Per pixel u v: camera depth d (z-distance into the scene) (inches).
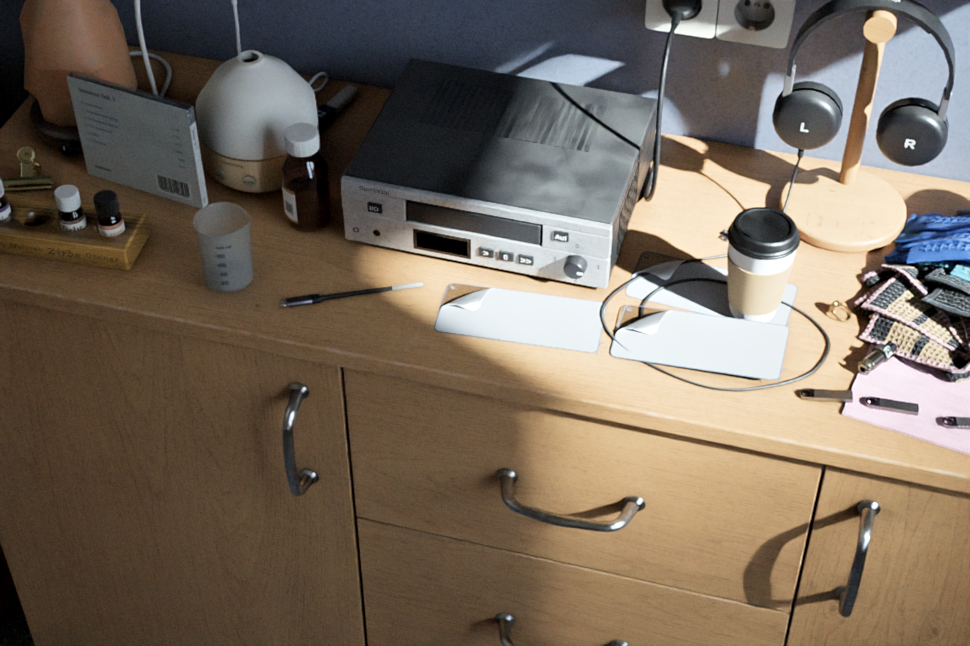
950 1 59.70
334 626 70.62
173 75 70.35
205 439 63.93
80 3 62.67
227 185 63.73
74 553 72.41
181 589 72.01
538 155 60.57
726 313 58.89
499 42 66.54
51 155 66.02
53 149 66.33
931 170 64.98
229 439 63.50
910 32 61.02
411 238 60.48
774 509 57.41
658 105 59.35
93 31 63.36
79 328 61.34
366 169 59.92
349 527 65.30
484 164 60.15
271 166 62.81
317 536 66.34
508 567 64.16
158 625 74.67
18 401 65.65
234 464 64.53
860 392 55.72
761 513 57.75
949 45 56.28
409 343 57.72
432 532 63.98
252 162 62.54
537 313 58.87
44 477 68.91
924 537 56.24
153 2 70.21
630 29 64.35
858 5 55.80
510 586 64.99
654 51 64.74
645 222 62.83
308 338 57.91
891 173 65.15
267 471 64.24
